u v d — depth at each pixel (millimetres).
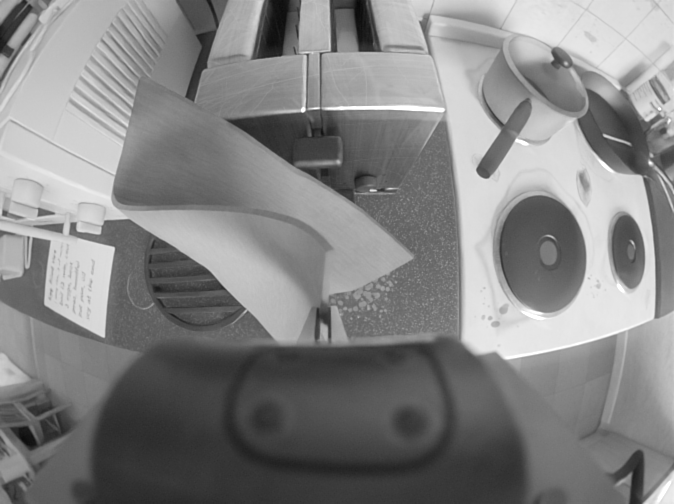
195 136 157
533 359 1119
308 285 154
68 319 321
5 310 1264
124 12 175
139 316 318
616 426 830
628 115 311
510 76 270
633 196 326
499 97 312
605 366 1068
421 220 323
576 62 334
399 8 160
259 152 166
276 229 124
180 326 297
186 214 130
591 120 298
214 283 321
